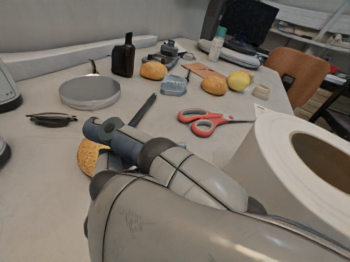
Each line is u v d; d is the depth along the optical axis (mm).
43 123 224
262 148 124
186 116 327
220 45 647
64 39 388
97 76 342
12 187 157
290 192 98
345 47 1331
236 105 415
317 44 1389
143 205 51
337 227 84
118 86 325
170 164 63
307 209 91
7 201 147
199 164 62
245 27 1402
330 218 86
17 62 287
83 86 301
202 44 778
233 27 1381
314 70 839
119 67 376
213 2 705
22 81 305
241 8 1279
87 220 69
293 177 105
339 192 103
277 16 1515
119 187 59
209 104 385
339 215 89
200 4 1049
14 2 289
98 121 101
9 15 290
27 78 312
